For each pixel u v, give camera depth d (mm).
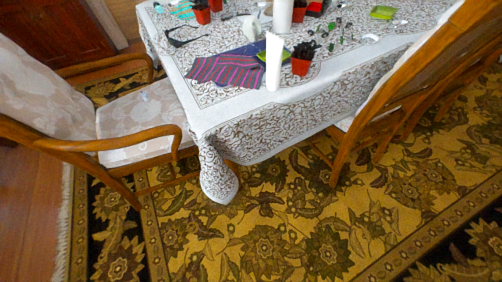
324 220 1047
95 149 612
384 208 1070
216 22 849
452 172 1177
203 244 1006
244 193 1160
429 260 926
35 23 1630
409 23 749
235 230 1040
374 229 1011
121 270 958
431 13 785
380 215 1050
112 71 2016
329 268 920
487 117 1410
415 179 1161
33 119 585
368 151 1290
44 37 1709
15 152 1438
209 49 716
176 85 594
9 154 1430
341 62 624
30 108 584
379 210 1065
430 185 1135
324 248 969
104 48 1938
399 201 1089
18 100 571
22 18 1584
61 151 653
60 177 1296
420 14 787
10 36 1620
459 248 951
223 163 586
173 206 1133
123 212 1127
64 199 1203
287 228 1033
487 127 1359
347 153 911
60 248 1036
